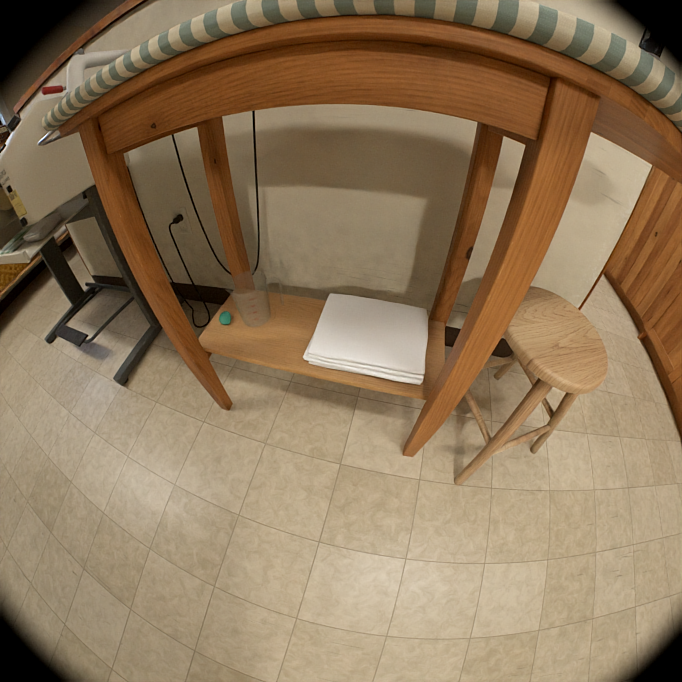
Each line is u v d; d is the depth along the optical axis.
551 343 0.436
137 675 0.231
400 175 0.597
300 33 0.115
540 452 0.725
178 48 0.111
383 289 0.894
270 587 0.494
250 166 0.646
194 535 0.559
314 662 0.358
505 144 0.454
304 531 0.602
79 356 0.929
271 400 0.853
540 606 0.401
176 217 0.789
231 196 0.583
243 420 0.802
